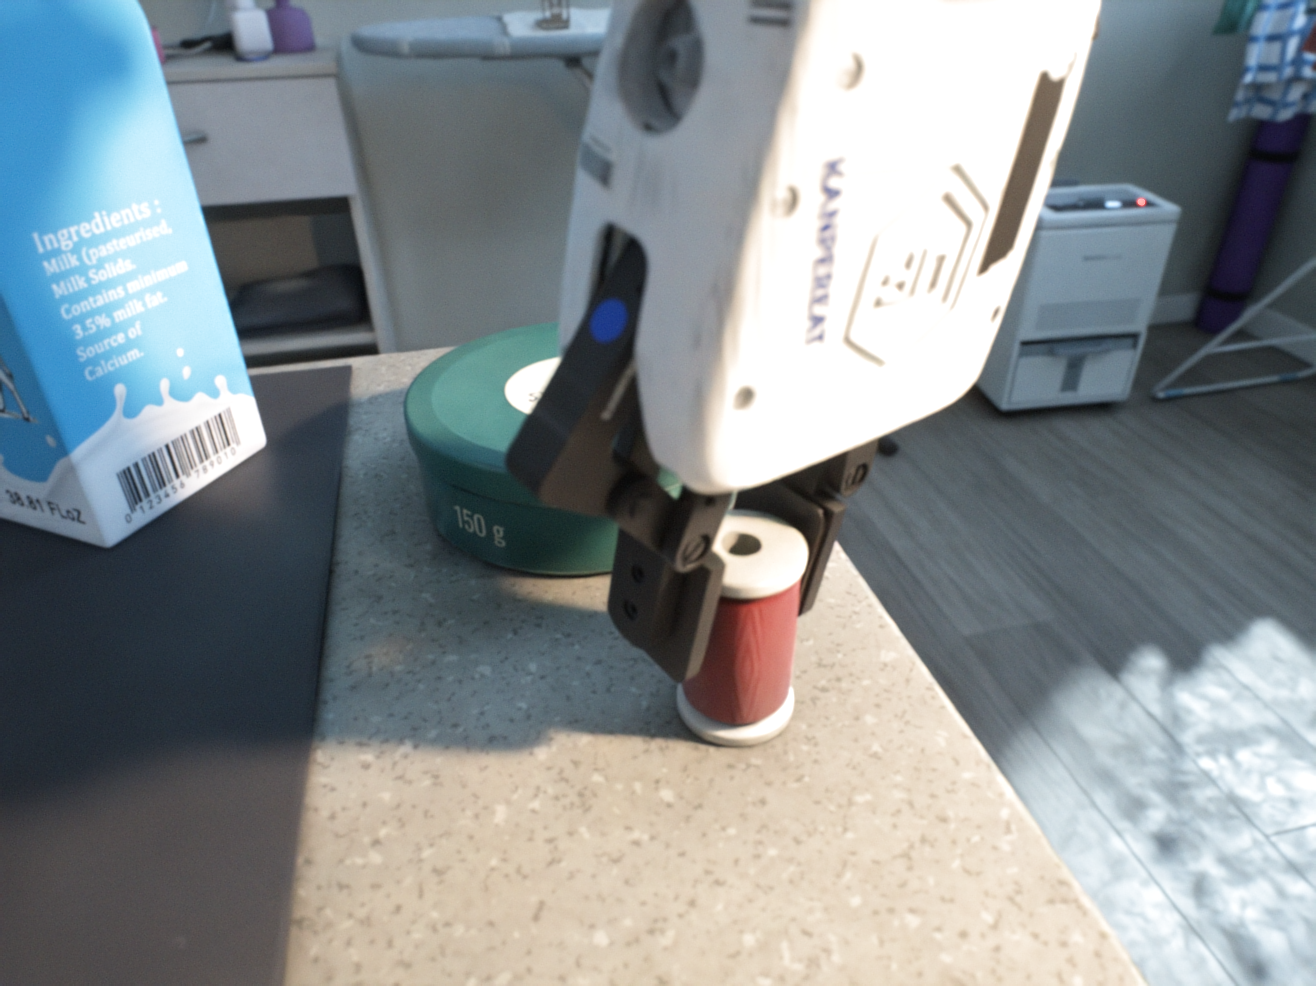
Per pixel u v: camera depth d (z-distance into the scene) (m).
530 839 0.231
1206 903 1.208
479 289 2.236
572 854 0.227
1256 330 2.718
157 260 0.324
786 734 0.259
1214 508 1.972
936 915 0.213
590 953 0.206
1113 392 2.310
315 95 1.595
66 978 0.199
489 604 0.307
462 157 2.069
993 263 0.195
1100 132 2.433
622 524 0.192
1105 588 1.751
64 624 0.296
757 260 0.147
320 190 1.676
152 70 0.308
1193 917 1.192
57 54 0.279
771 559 0.232
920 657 1.599
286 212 2.027
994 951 0.206
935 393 0.211
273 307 1.877
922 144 0.155
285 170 1.644
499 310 2.276
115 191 0.304
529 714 0.266
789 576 0.227
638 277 0.167
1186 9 2.315
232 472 0.373
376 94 1.961
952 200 0.172
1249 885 1.230
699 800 0.240
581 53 1.553
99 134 0.295
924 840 0.230
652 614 0.222
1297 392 2.416
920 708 0.266
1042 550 1.853
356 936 0.210
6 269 0.277
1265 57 2.041
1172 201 2.602
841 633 0.294
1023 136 0.175
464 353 0.368
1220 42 2.385
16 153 0.273
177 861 0.223
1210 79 2.433
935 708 0.266
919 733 0.259
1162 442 2.207
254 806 0.236
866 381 0.186
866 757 0.252
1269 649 1.607
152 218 0.319
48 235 0.287
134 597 0.307
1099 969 0.202
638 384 0.175
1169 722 1.469
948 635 1.645
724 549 0.243
